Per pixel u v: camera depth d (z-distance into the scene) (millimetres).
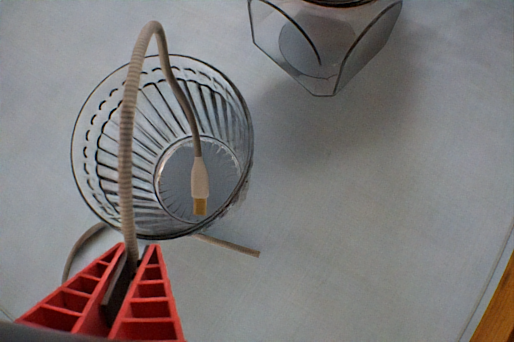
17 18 316
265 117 279
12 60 307
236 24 294
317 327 250
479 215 254
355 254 257
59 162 285
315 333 250
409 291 249
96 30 304
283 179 270
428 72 276
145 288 121
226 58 290
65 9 312
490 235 251
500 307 241
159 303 113
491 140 263
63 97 295
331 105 277
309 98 279
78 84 296
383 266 254
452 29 281
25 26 313
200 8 299
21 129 293
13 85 302
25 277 271
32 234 277
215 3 299
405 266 253
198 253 265
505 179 257
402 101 274
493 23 280
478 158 262
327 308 252
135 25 301
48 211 279
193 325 257
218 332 255
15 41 311
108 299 117
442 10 285
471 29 280
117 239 271
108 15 306
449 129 267
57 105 294
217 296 259
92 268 128
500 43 276
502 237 250
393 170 265
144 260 133
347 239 260
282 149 274
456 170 262
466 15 283
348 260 257
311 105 278
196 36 295
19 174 286
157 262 145
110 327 119
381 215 261
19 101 298
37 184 284
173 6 302
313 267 258
